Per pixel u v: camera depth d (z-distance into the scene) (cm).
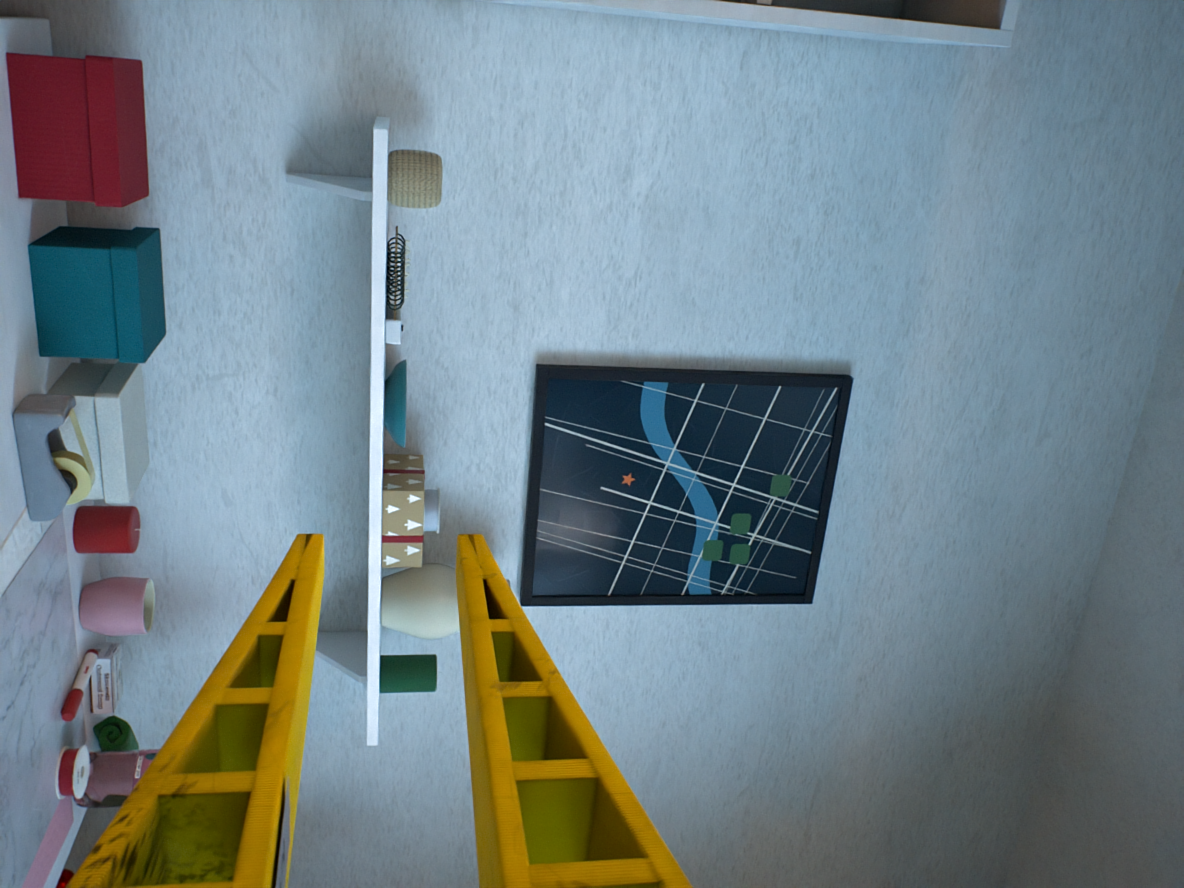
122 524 148.6
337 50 142.4
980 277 170.8
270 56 141.3
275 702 11.8
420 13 142.4
